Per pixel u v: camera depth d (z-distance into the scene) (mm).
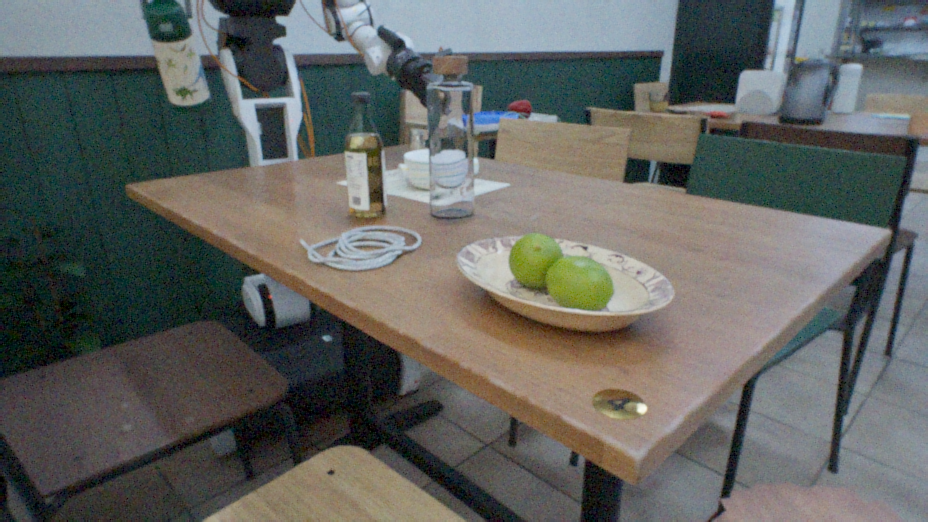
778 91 2333
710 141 1481
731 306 624
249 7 1398
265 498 761
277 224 923
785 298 644
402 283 689
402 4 2338
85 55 1620
